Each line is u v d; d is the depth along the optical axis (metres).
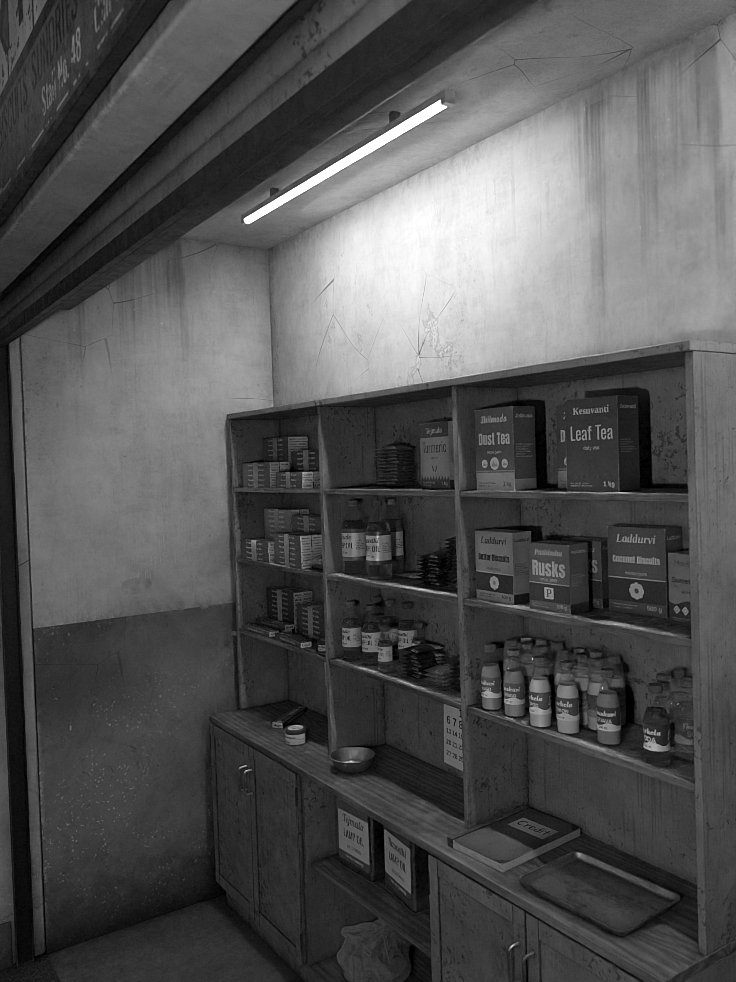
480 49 1.965
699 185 1.923
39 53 1.593
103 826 3.306
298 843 2.883
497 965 2.047
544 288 2.337
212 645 3.563
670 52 1.973
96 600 3.290
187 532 3.500
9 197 1.856
